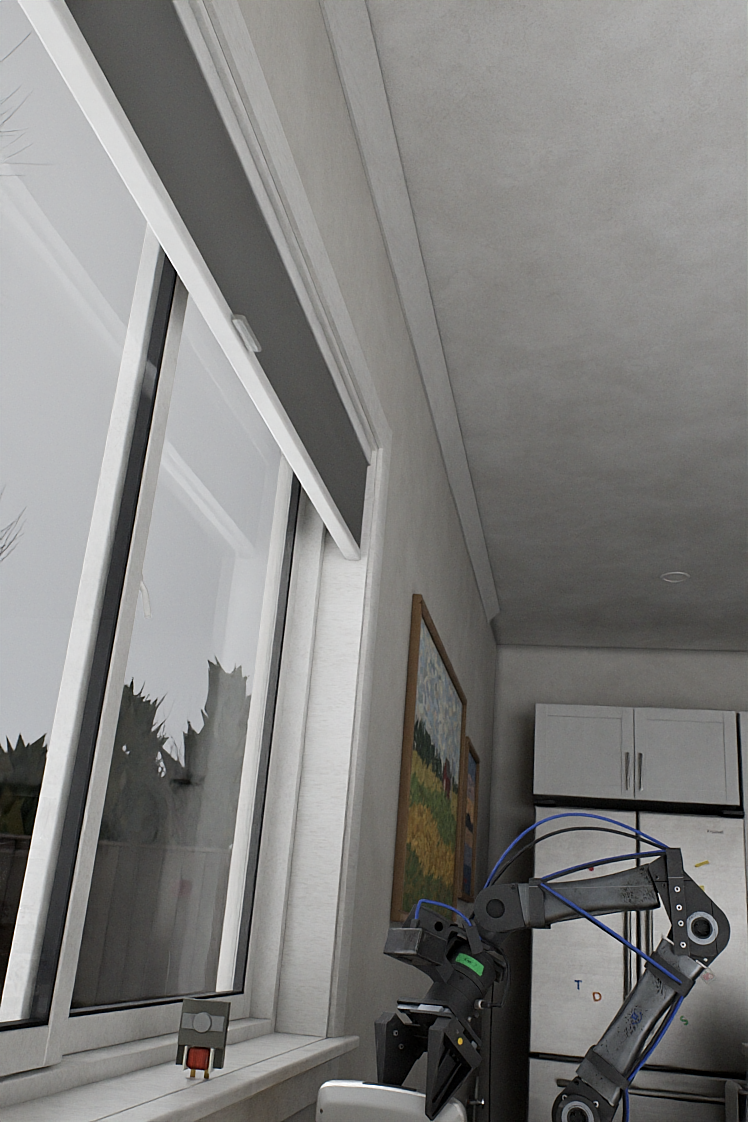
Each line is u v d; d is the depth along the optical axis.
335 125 1.896
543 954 4.416
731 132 2.073
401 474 2.639
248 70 1.359
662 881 1.252
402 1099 1.207
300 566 2.224
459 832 3.835
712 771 4.775
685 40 1.874
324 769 2.084
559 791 4.861
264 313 1.545
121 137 1.065
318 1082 1.799
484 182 2.267
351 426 2.130
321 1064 1.694
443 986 1.277
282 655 2.115
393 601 2.547
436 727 3.272
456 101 2.054
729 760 4.770
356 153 2.074
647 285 2.569
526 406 3.196
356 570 2.225
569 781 4.877
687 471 3.532
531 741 5.561
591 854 4.523
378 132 2.111
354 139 2.054
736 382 2.965
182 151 1.222
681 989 1.207
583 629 5.372
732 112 2.024
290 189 1.563
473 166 2.223
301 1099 1.688
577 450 3.450
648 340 2.799
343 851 2.035
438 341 2.870
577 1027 4.294
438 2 1.840
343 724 2.110
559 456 3.503
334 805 2.055
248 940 1.922
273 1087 1.529
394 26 1.897
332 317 1.854
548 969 4.392
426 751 3.060
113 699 1.261
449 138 2.151
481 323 2.786
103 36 1.016
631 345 2.828
